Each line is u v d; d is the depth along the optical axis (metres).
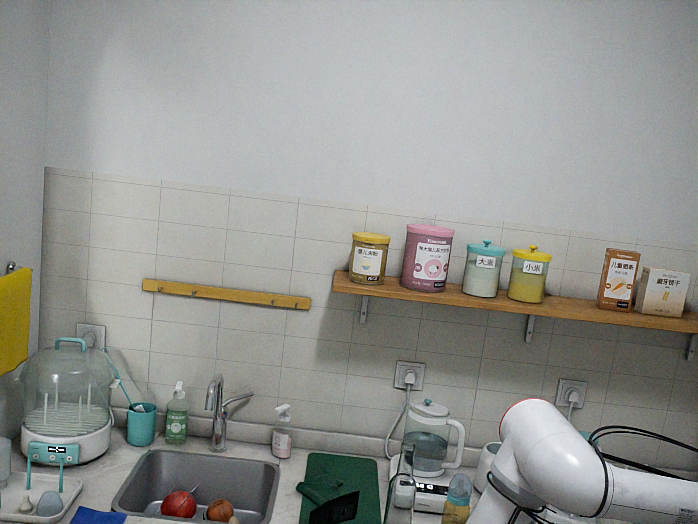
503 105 1.940
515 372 2.088
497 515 1.141
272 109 1.941
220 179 1.978
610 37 1.906
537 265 1.863
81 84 1.927
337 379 2.091
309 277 2.032
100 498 1.711
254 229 2.005
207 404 1.788
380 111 1.943
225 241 2.011
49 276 2.030
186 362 2.080
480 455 1.980
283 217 1.998
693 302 2.048
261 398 2.102
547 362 2.082
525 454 1.085
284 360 2.080
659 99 1.937
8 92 1.712
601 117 1.947
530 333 2.047
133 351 2.073
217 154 1.964
